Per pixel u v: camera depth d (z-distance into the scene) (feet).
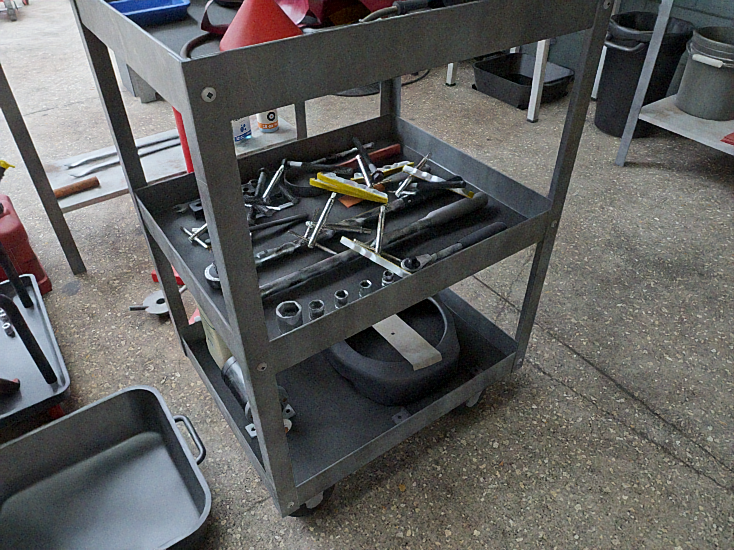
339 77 1.566
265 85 1.446
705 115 5.739
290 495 2.625
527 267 4.867
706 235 5.233
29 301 4.013
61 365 3.446
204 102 1.363
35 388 3.439
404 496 3.207
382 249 2.692
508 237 2.561
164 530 3.038
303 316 2.328
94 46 2.381
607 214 5.525
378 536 3.024
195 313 4.292
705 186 5.955
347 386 3.331
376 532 3.041
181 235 2.798
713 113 5.693
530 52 9.049
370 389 3.192
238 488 3.251
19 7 11.673
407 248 2.696
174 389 3.833
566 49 8.467
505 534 3.024
